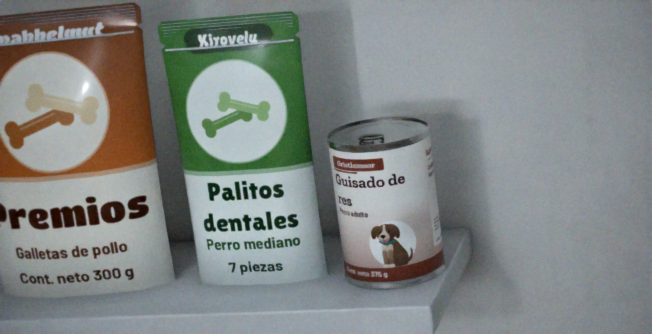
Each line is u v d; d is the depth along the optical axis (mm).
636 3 1376
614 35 1387
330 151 1342
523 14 1398
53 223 1394
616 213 1427
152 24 1466
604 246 1437
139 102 1378
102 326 1361
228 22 1347
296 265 1378
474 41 1413
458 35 1414
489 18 1405
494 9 1402
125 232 1393
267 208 1367
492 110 1425
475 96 1425
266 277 1383
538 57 1405
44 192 1388
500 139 1431
